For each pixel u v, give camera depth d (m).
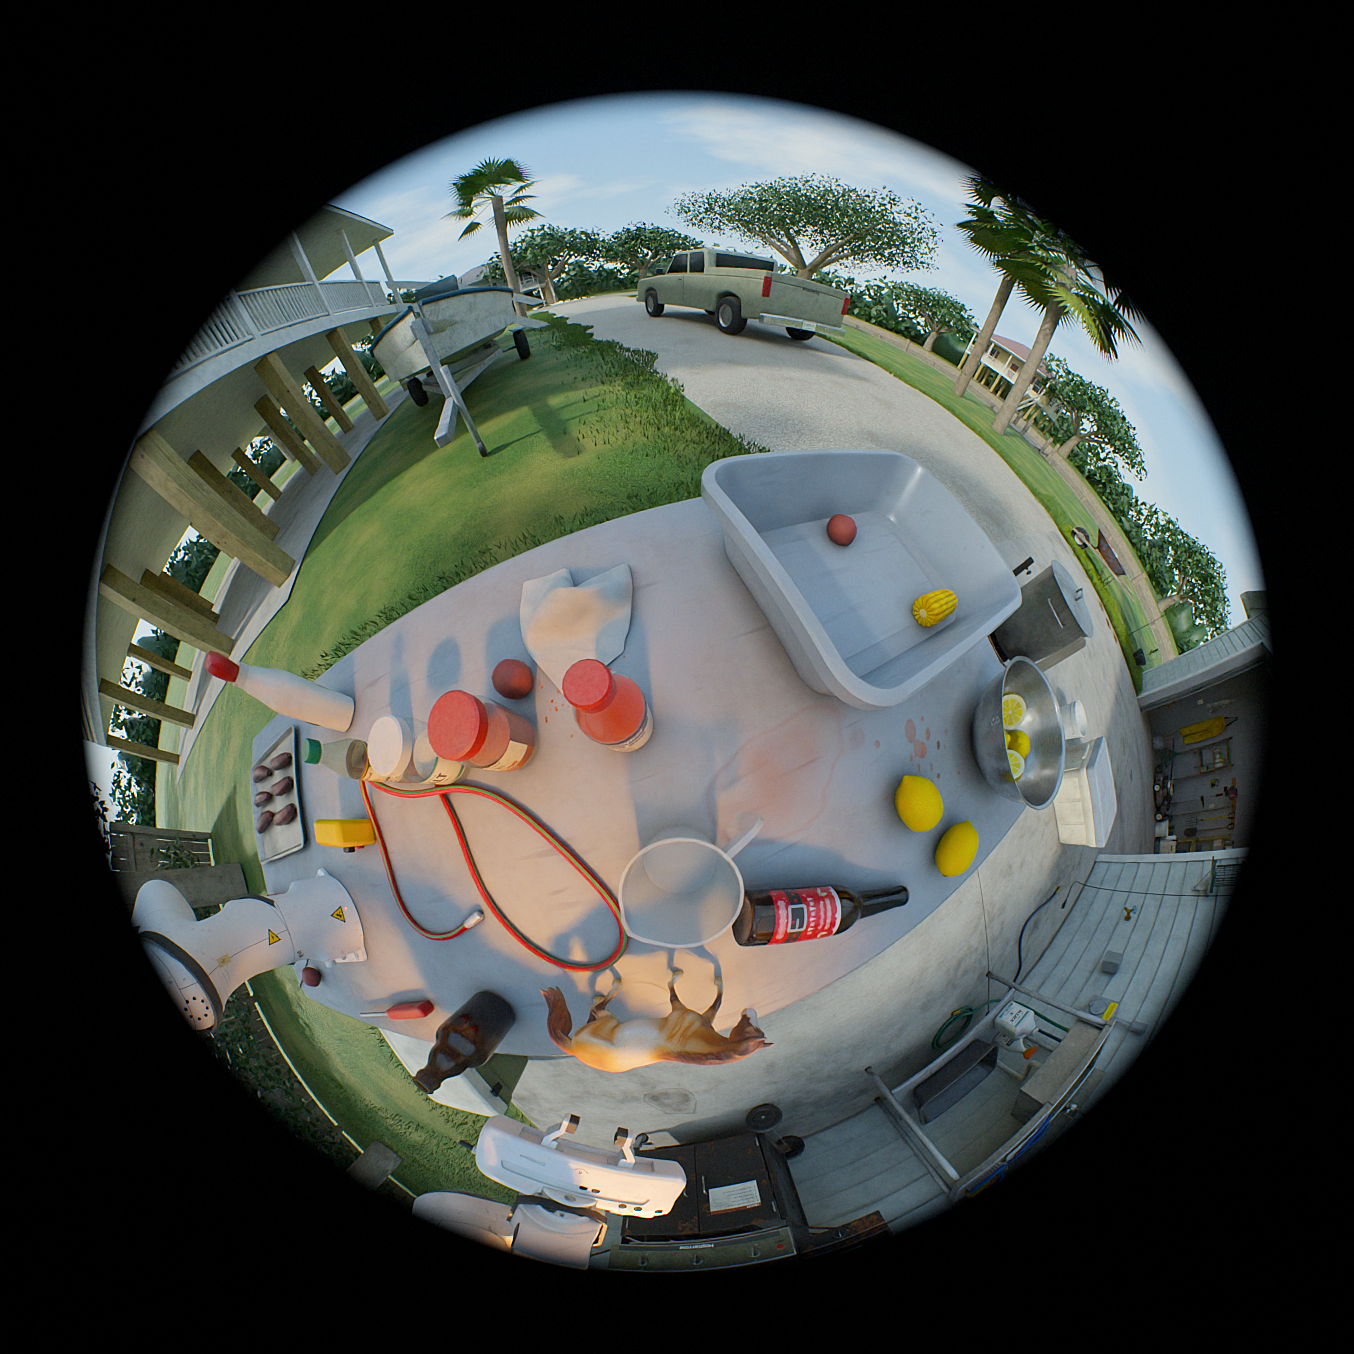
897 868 0.282
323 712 0.272
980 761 0.277
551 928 0.266
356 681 0.358
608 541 0.424
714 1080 0.577
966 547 0.336
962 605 0.379
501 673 0.313
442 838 0.292
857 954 0.247
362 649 0.377
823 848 0.296
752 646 0.371
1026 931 0.641
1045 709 0.258
